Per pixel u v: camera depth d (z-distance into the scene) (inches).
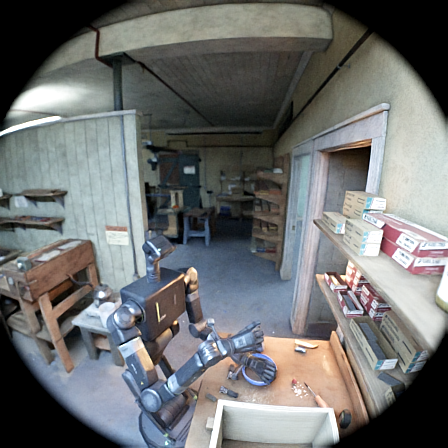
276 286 136.29
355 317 28.24
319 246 82.65
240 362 40.48
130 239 85.19
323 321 91.12
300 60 92.59
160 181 317.39
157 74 111.72
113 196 81.12
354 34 40.42
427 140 23.27
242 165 294.52
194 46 63.78
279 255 152.70
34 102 132.14
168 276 42.02
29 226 91.90
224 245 205.02
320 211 80.22
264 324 102.88
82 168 79.84
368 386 19.57
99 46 63.71
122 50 63.43
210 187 309.06
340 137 52.05
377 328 25.79
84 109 173.19
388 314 25.63
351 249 25.75
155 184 319.45
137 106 176.58
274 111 195.54
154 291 37.06
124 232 84.47
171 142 299.33
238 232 245.27
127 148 75.25
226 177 301.99
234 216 288.28
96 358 78.22
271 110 192.37
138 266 88.15
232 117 226.35
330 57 58.85
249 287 134.94
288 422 25.91
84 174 80.41
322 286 39.08
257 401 35.38
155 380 30.58
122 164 77.14
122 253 87.57
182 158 302.65
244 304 118.22
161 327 39.37
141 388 29.11
